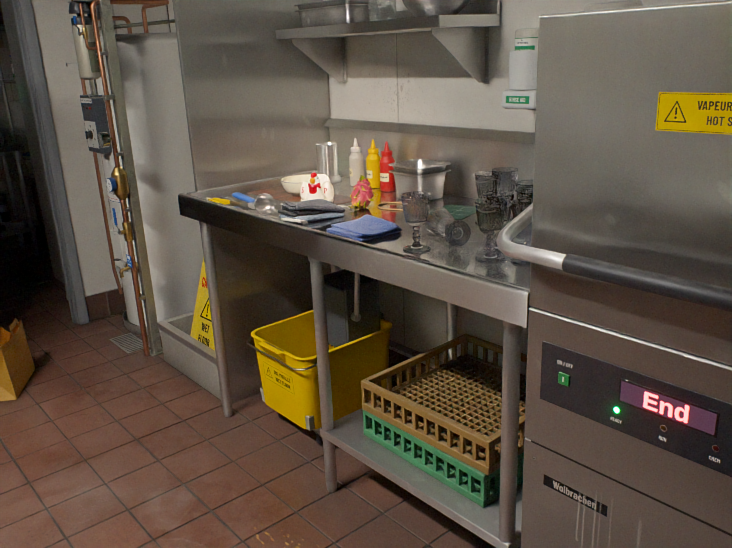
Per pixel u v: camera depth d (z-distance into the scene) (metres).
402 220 2.133
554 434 1.413
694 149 1.061
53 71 3.512
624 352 1.241
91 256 3.841
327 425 2.212
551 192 1.280
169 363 3.309
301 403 2.457
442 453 1.894
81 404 2.971
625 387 1.251
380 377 2.145
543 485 1.471
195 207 2.443
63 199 3.664
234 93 2.613
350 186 2.698
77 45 2.998
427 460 1.975
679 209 1.101
